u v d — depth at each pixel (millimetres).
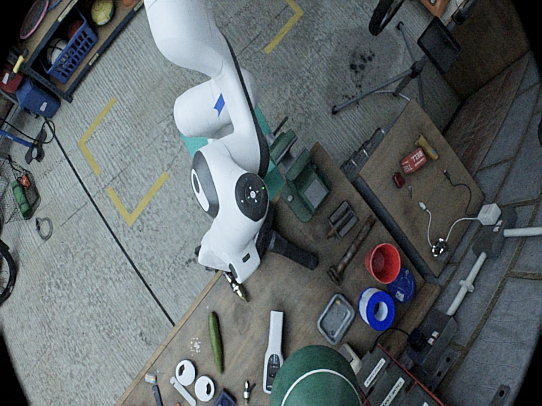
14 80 1404
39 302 1765
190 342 902
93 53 1831
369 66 1950
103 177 1853
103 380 1728
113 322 1766
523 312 509
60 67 1685
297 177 839
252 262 570
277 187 1849
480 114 1448
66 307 1767
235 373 895
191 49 441
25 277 1778
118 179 1853
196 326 907
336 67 1945
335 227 922
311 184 870
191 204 1844
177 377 868
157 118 1894
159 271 1802
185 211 1840
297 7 1983
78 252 1803
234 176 455
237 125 555
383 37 1974
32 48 1394
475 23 1472
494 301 619
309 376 356
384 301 841
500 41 1386
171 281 1797
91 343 1749
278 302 918
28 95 1549
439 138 946
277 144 832
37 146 1848
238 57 1942
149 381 874
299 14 1978
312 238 938
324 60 1948
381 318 860
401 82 1755
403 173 932
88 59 1827
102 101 1902
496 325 568
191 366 872
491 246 702
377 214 1029
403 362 792
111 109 1897
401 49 1968
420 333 714
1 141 1663
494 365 506
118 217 1829
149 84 1916
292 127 1901
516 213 724
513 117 1060
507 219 708
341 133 1902
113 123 1888
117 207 1835
